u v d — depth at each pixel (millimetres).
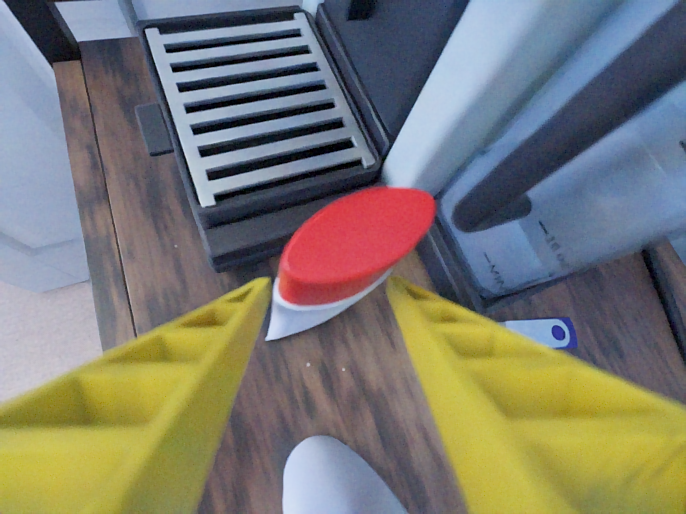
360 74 188
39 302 935
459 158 168
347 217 75
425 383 70
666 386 229
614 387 51
